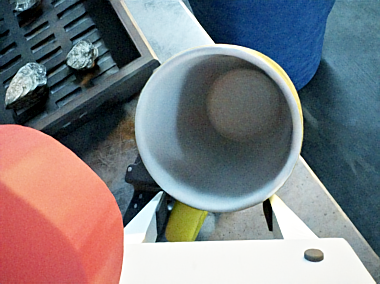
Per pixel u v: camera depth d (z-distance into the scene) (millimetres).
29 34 647
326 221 481
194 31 586
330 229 478
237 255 135
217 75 311
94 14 625
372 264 459
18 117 605
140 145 233
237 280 120
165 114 265
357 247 467
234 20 938
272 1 862
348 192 1304
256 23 935
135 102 576
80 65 579
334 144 1353
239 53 209
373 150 1322
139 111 229
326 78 1418
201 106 316
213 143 310
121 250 51
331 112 1383
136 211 501
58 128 527
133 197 509
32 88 577
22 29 647
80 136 580
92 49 575
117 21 613
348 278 118
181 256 136
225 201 233
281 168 224
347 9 1469
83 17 634
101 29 615
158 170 237
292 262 129
